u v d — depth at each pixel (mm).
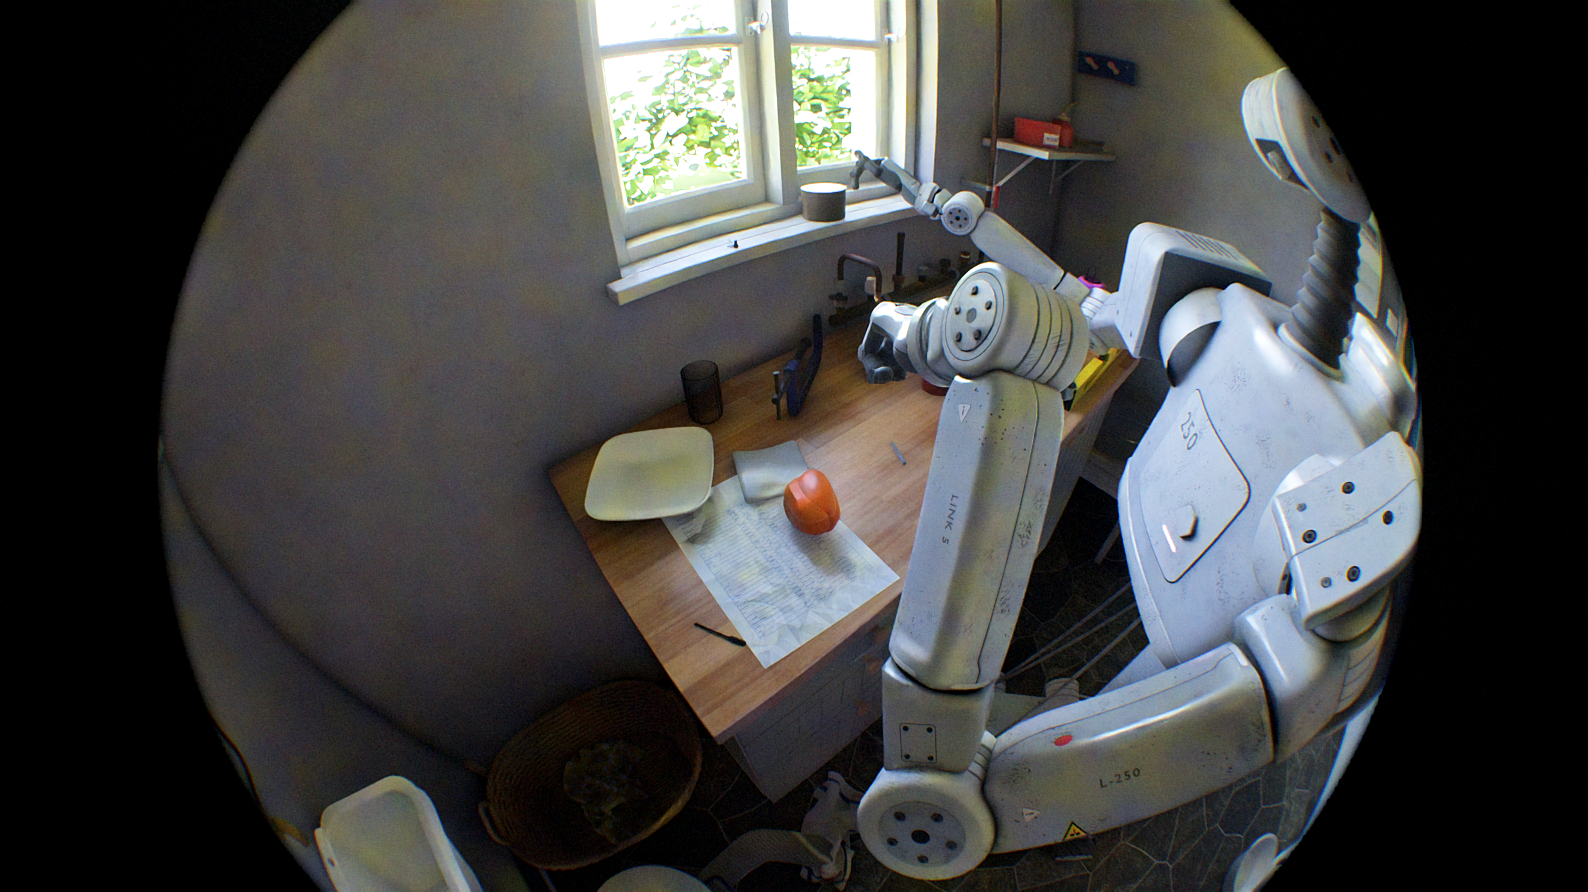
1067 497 1354
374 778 577
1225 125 839
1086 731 233
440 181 468
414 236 482
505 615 897
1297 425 232
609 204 699
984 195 1210
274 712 382
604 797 1063
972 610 258
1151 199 1221
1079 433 927
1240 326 312
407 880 392
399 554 674
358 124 338
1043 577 1587
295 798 297
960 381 278
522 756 1037
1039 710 940
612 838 959
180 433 266
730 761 1208
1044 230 1537
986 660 269
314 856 229
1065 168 1421
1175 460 395
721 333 916
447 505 706
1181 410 411
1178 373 439
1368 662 105
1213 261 370
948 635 259
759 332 975
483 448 709
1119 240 1401
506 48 415
